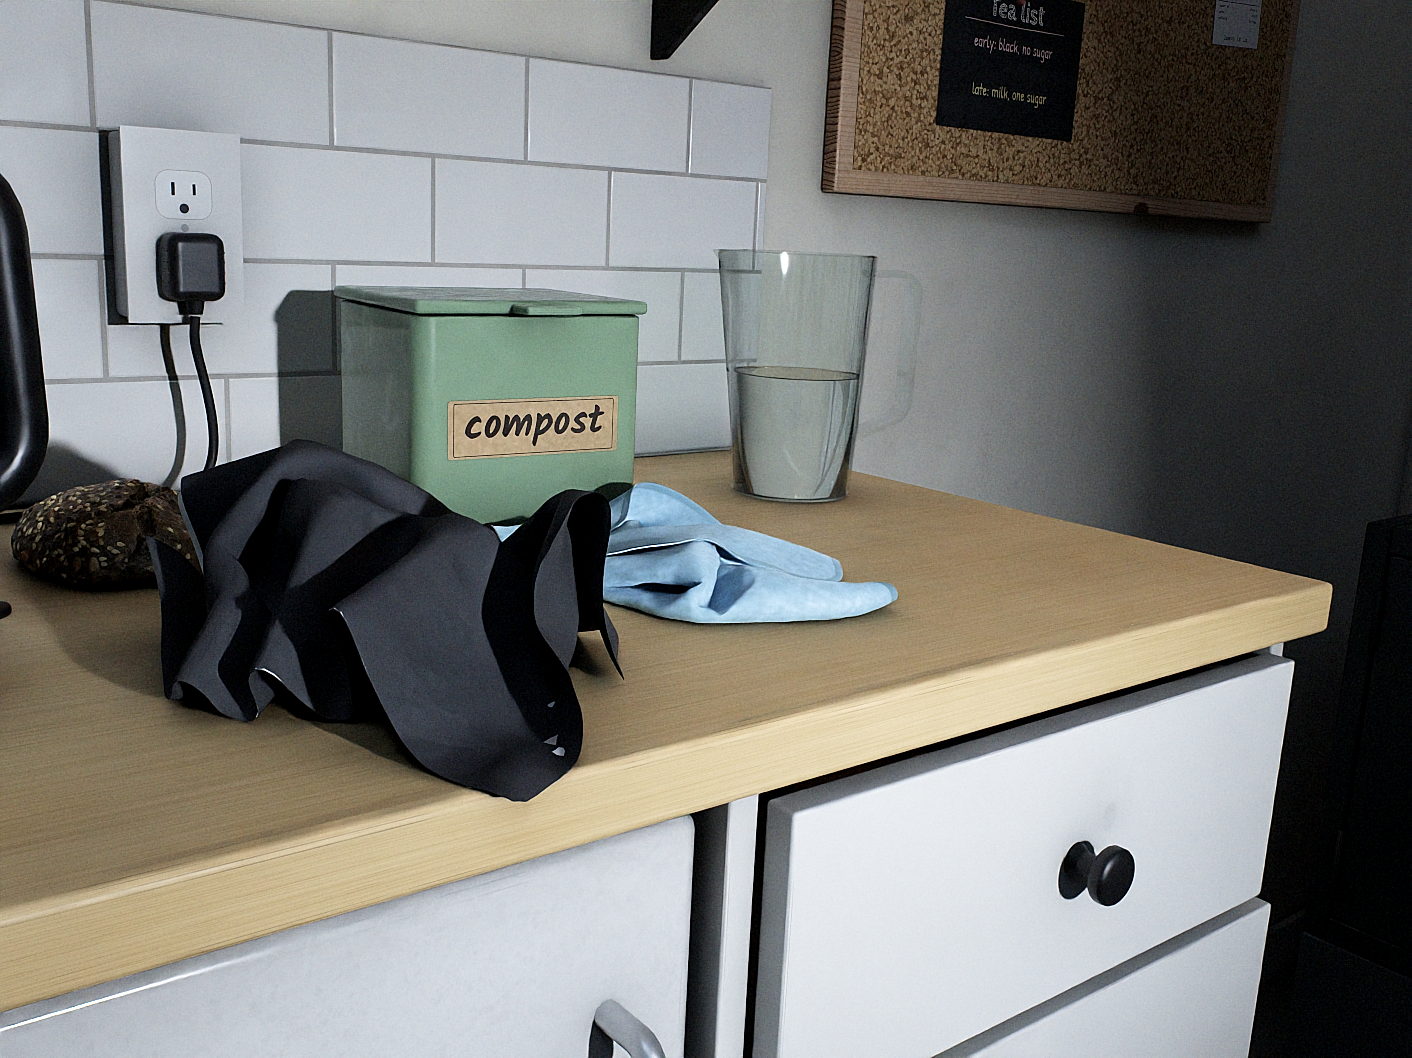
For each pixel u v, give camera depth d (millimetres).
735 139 1113
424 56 933
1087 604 720
